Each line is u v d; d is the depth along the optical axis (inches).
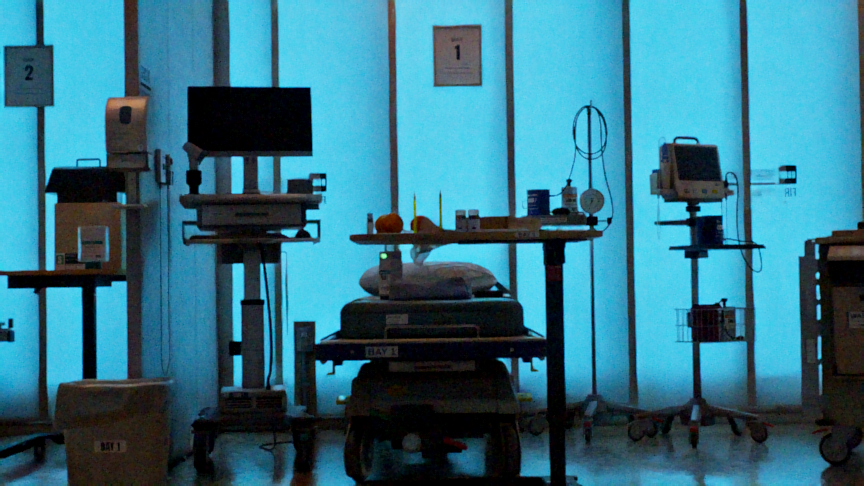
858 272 205.92
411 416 192.39
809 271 208.41
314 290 271.96
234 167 272.70
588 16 273.27
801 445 234.62
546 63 273.04
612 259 271.86
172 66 229.57
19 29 273.61
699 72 272.88
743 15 273.02
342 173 272.59
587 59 273.04
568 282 271.80
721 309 236.77
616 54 273.00
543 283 271.79
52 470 218.18
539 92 272.87
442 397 195.23
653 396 271.08
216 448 243.07
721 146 272.42
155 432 190.08
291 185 229.35
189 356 240.95
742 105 272.52
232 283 271.83
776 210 272.04
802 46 272.96
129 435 189.58
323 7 273.50
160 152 214.18
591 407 250.24
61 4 273.70
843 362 200.65
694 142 272.49
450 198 272.36
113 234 242.14
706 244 237.36
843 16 273.04
